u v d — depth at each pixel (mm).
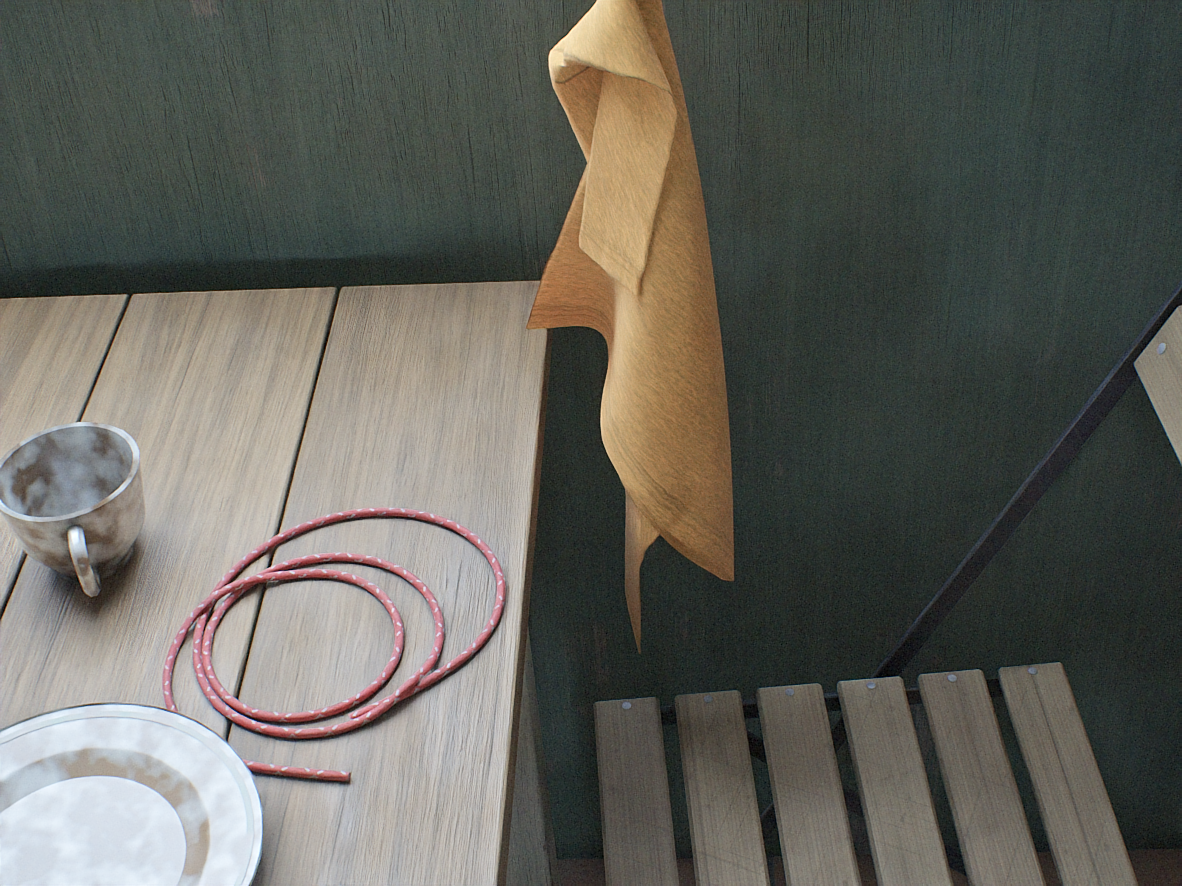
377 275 1272
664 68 931
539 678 1555
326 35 1146
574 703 1576
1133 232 1226
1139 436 1349
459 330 1158
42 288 1289
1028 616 1484
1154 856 1688
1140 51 1133
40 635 961
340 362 1139
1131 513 1402
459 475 1045
